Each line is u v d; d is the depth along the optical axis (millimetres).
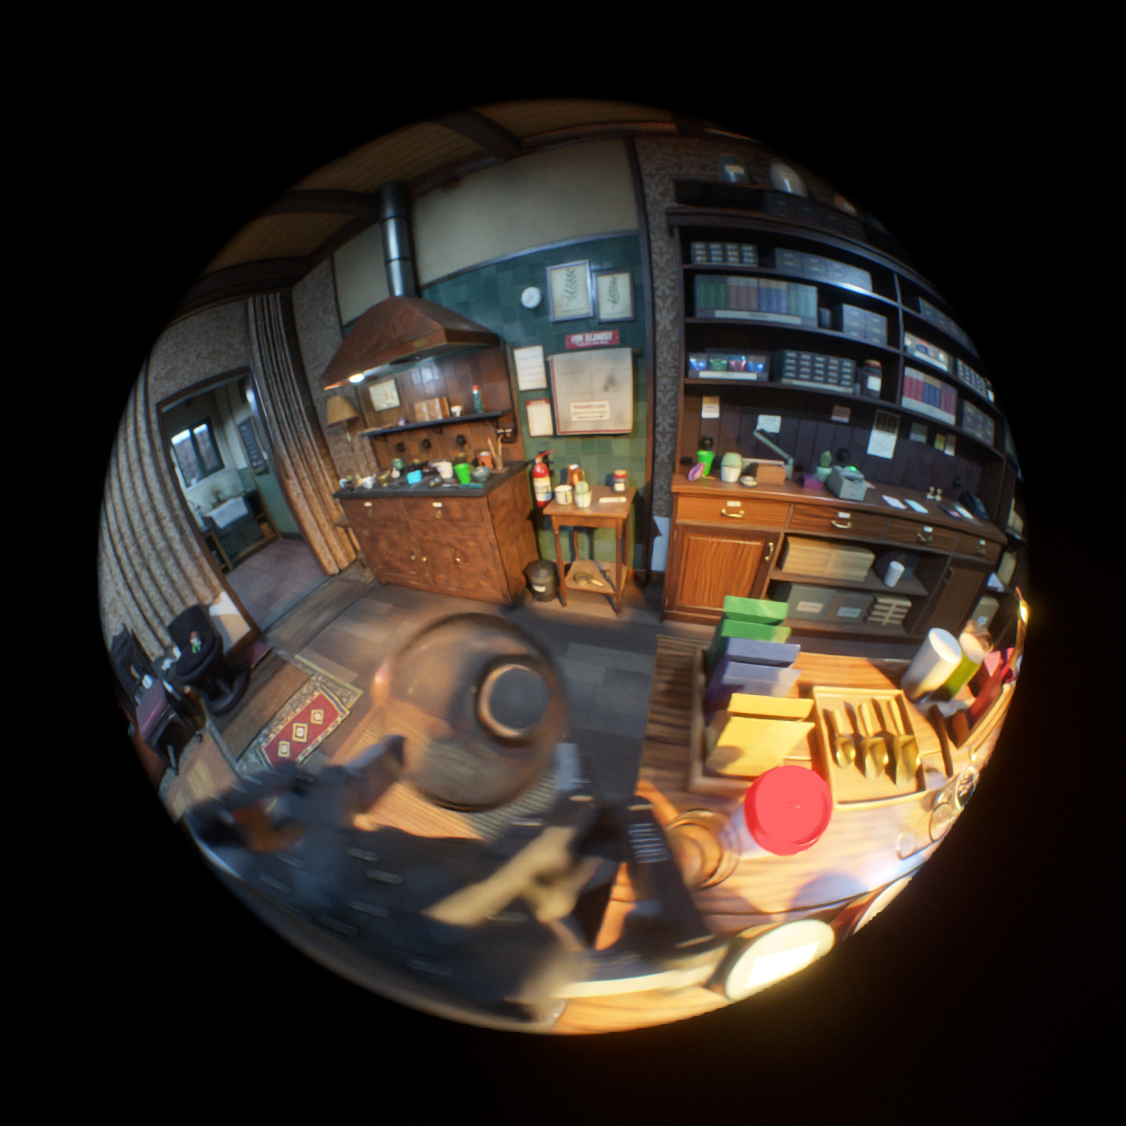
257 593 2625
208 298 864
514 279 1365
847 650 1437
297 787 74
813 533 1242
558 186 987
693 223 811
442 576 2115
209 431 2894
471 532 1785
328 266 1473
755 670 322
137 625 915
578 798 83
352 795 85
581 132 683
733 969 110
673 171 785
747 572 1474
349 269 1478
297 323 1824
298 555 3299
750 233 818
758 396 1331
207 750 1071
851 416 1186
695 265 937
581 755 122
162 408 938
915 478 1163
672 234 1006
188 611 1324
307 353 1985
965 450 886
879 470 1252
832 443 1305
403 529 1976
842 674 441
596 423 1627
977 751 164
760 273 876
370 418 2163
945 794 164
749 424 1424
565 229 1143
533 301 1387
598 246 1161
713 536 1442
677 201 896
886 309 740
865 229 476
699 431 1536
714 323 1074
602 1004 126
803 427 1324
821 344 1066
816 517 1199
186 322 785
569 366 1496
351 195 830
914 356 724
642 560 2130
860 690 385
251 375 1629
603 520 1589
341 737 1319
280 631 2061
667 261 1122
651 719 444
